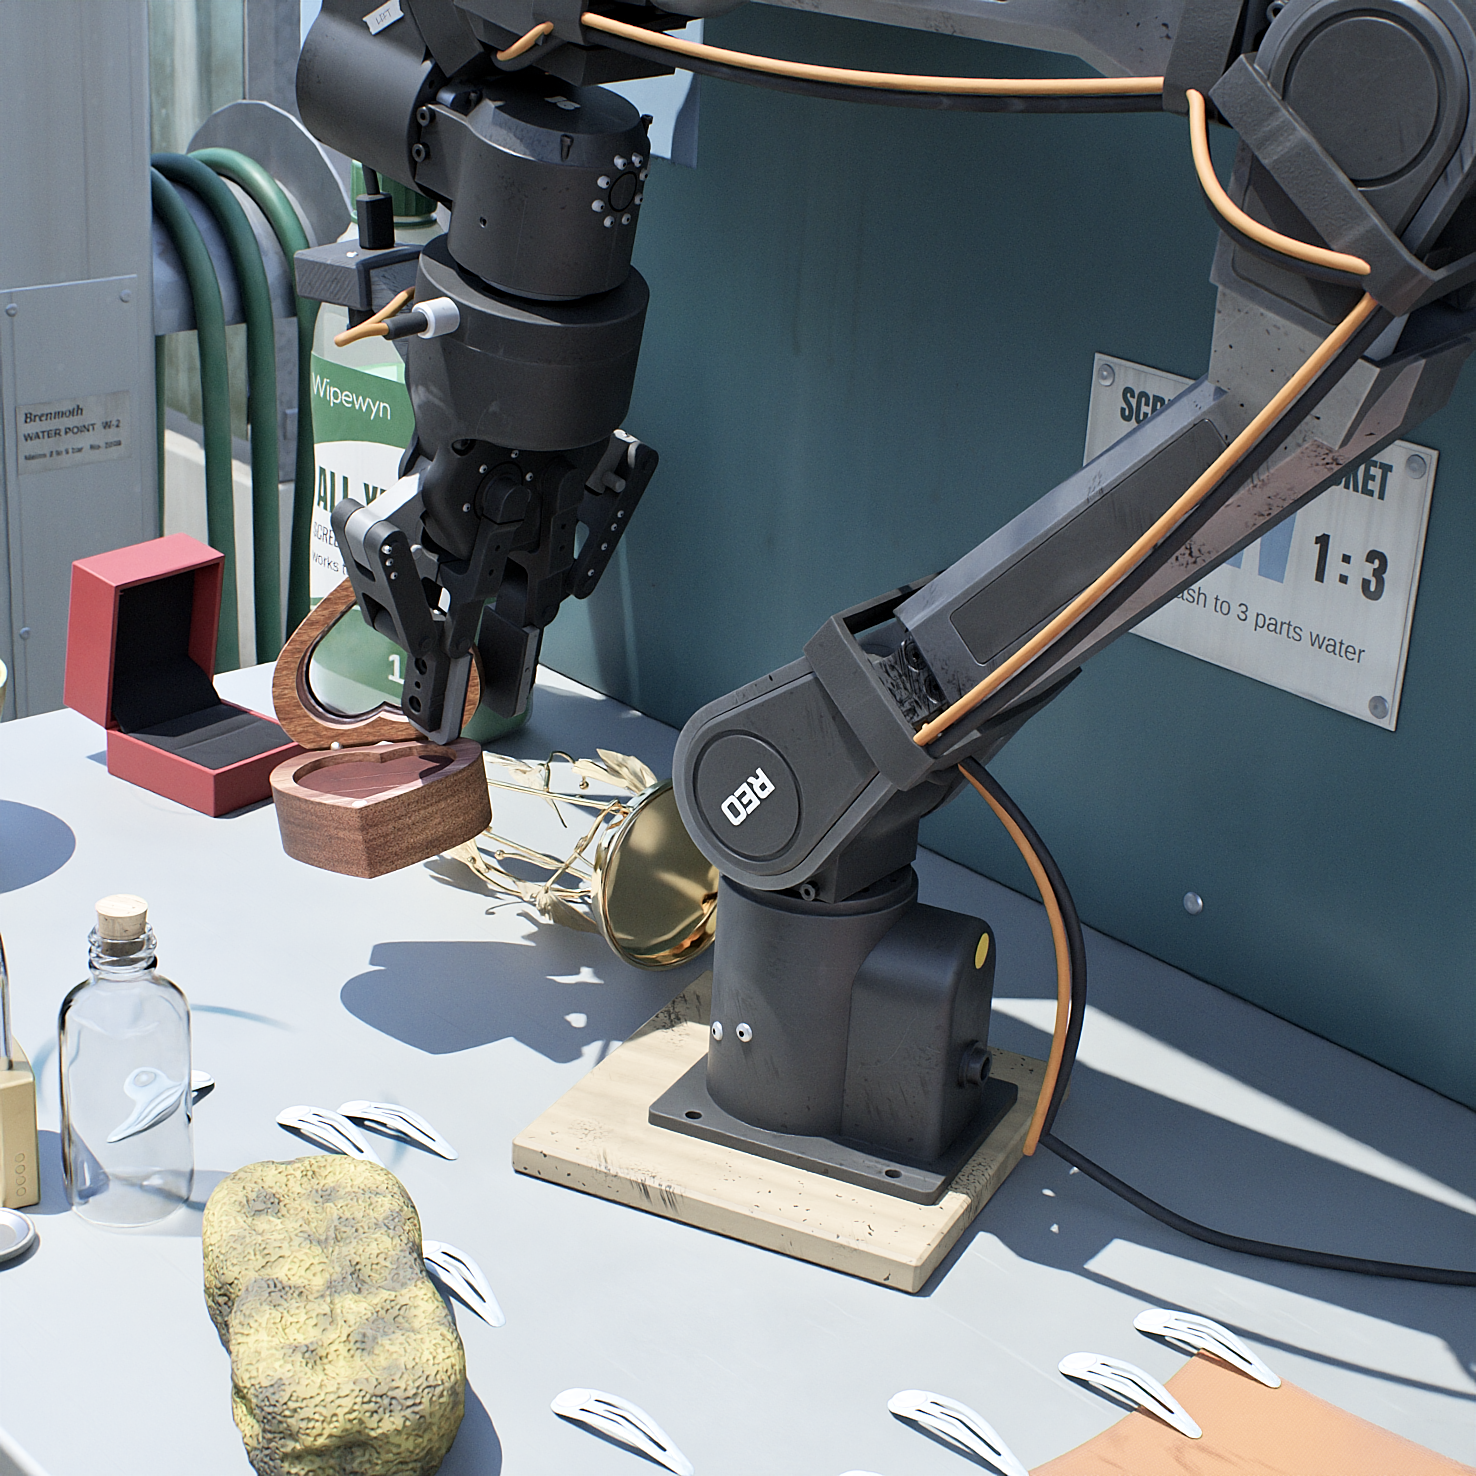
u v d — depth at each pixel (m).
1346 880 0.970
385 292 0.915
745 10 1.106
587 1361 0.784
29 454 1.609
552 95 0.857
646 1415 0.752
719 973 0.876
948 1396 0.778
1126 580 0.714
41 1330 0.782
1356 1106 0.950
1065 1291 0.832
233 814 1.124
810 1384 0.780
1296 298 0.676
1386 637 0.933
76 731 1.197
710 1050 0.892
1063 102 0.710
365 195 0.931
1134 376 0.992
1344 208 0.656
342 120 0.874
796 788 0.816
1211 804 1.010
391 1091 0.921
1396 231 0.656
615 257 0.862
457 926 1.040
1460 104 0.639
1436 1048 0.956
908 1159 0.865
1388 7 0.642
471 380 0.866
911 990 0.848
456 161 0.855
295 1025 0.960
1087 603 0.721
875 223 1.076
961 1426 0.755
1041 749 1.069
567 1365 0.782
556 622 1.288
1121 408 0.999
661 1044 0.936
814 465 1.132
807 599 1.152
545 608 0.957
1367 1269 0.847
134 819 1.114
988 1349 0.801
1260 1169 0.906
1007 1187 0.886
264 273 1.678
